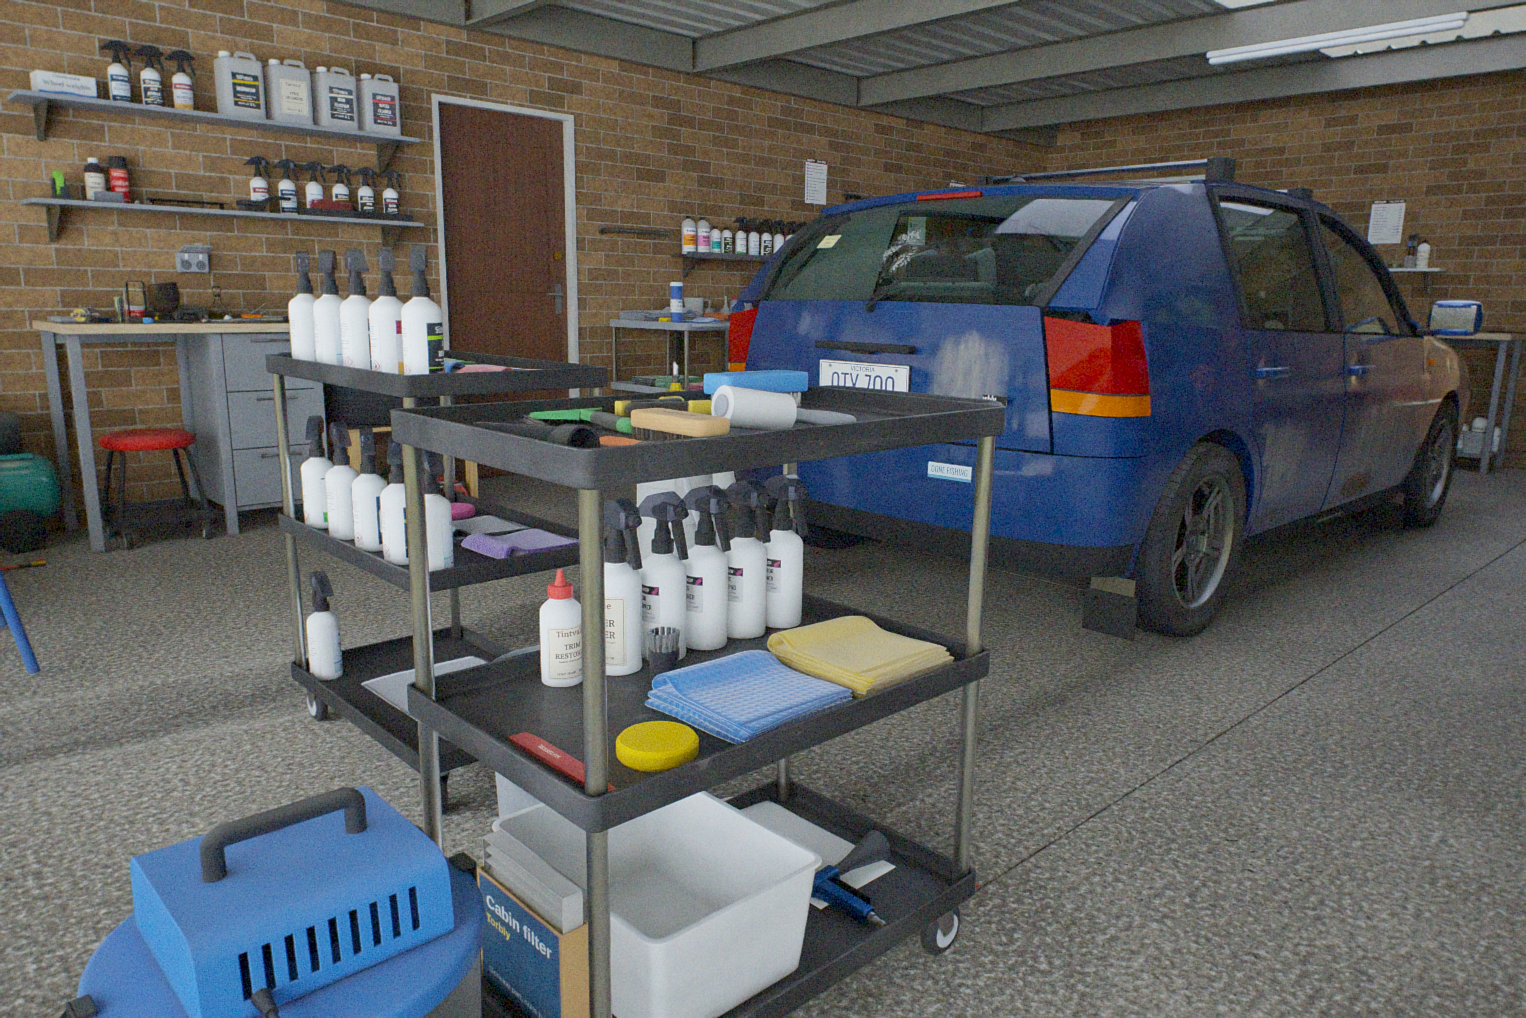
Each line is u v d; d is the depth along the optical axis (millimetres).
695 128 6503
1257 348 3338
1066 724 2628
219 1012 927
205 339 4463
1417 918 1819
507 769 1210
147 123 4489
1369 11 5052
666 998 1265
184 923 944
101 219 4429
